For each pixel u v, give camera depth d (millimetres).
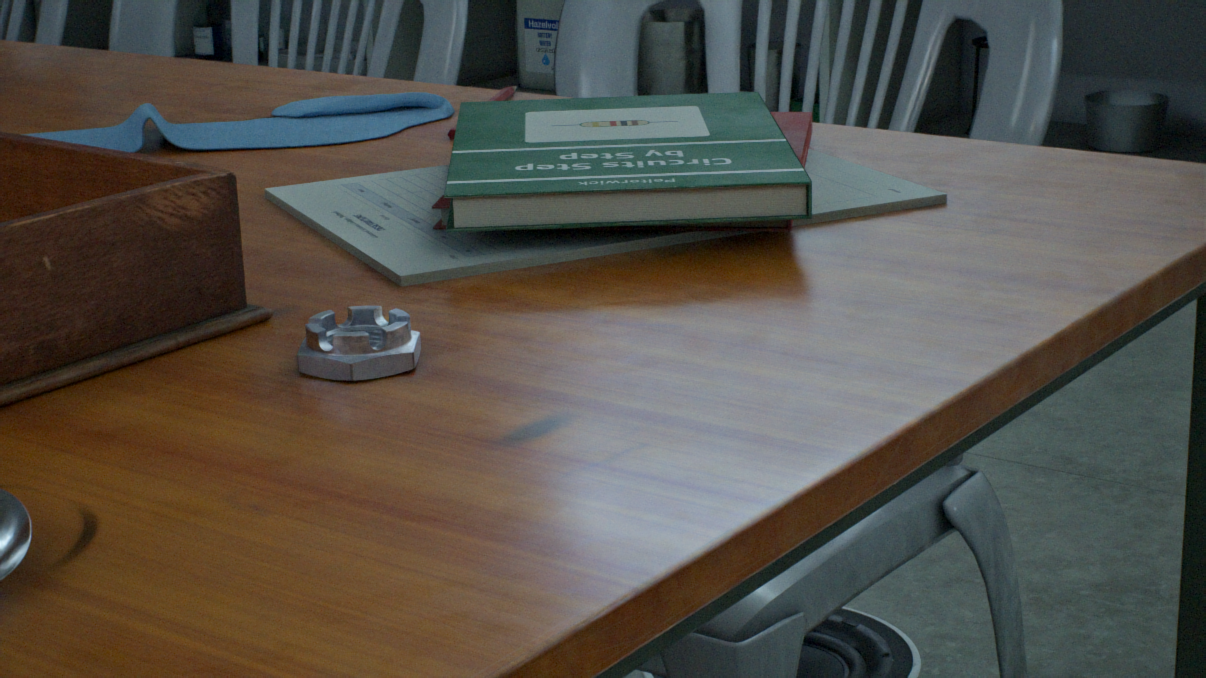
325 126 1277
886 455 712
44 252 784
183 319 845
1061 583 2417
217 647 566
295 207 1055
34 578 616
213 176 846
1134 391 3077
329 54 1913
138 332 827
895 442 717
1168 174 1090
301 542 637
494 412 751
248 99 1391
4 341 776
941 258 939
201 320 853
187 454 717
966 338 820
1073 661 2220
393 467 699
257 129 1274
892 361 794
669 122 1088
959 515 1558
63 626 582
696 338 831
